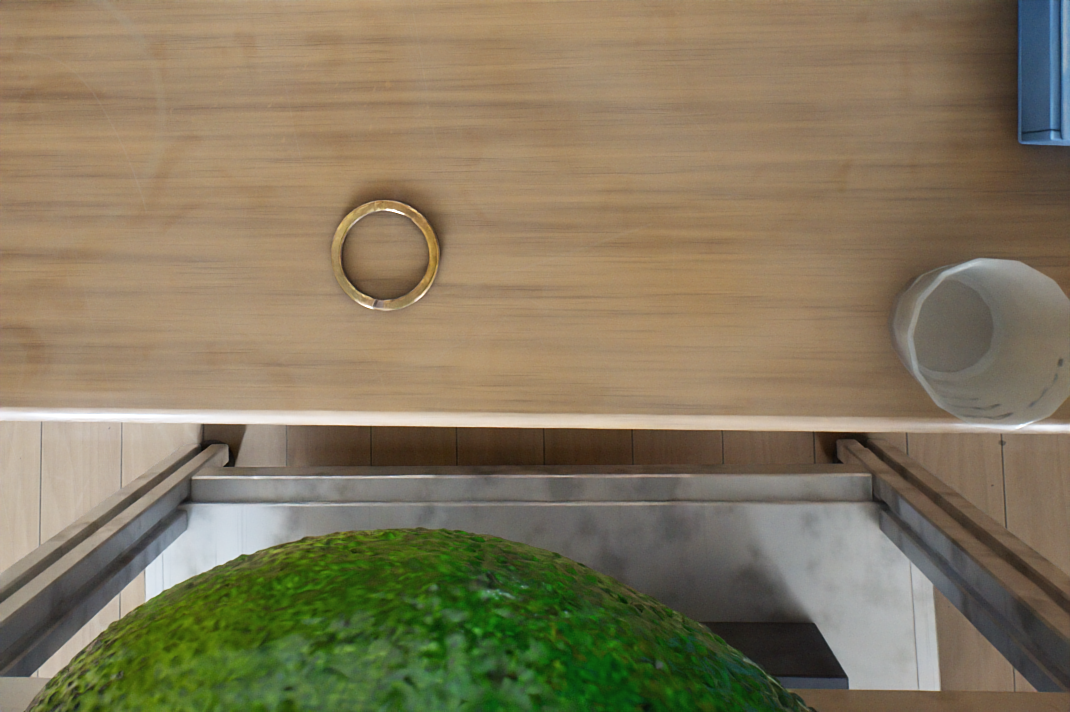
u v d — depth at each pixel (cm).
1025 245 34.6
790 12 35.9
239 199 37.4
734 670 11.0
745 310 35.3
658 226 35.8
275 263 37.1
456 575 10.8
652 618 11.1
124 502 89.0
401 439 109.1
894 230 35.1
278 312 36.9
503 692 9.6
